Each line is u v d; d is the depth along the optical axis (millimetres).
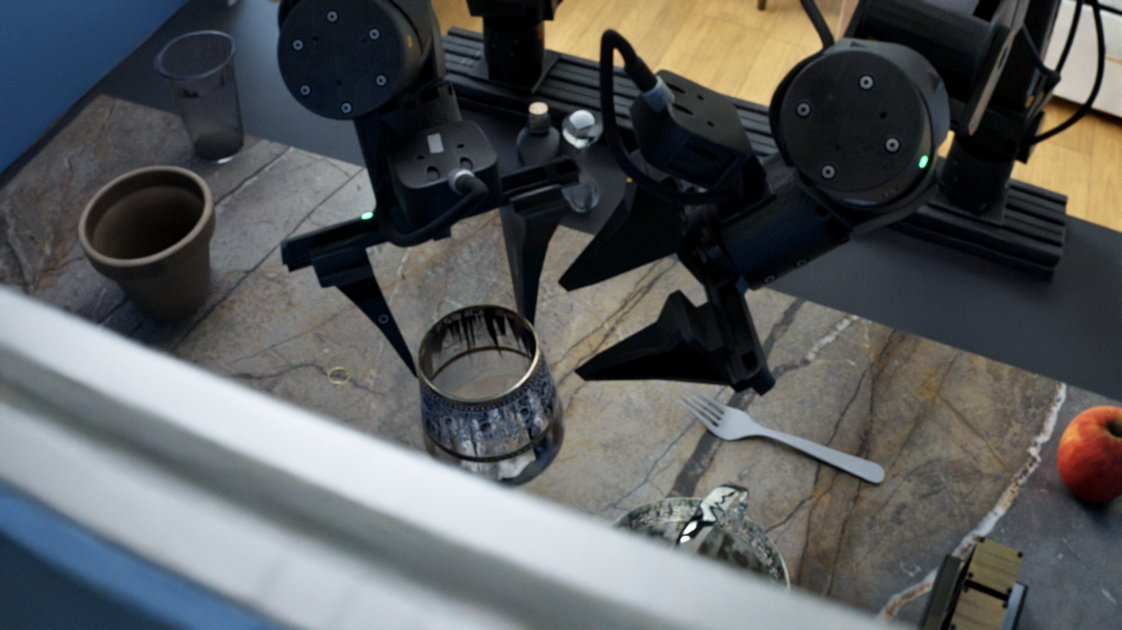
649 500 781
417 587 136
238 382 850
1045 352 872
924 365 861
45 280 924
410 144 514
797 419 827
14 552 135
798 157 452
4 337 154
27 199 994
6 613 177
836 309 903
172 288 849
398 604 127
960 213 931
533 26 1007
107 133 1057
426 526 134
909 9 487
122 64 1140
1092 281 926
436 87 566
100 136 1054
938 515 769
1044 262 922
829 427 822
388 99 491
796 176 508
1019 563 660
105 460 141
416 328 886
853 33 510
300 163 1020
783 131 454
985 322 894
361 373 856
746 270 528
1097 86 755
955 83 490
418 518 135
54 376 150
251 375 855
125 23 1129
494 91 1045
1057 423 821
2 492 136
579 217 974
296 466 139
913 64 460
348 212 975
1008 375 853
